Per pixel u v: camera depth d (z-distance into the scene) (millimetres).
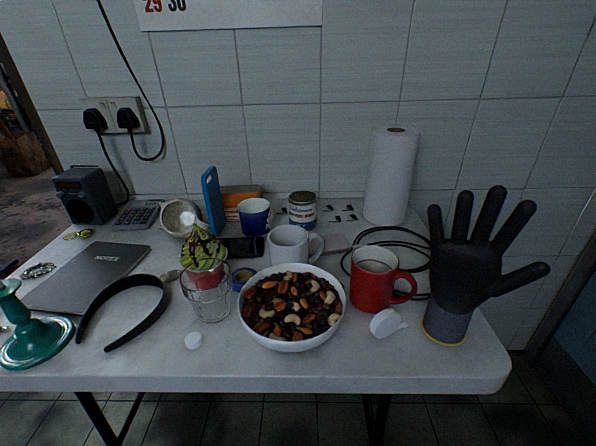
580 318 1005
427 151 842
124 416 1105
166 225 746
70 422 1093
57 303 559
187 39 713
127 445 1025
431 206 409
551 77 738
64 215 2427
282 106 788
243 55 728
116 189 926
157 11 680
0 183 3037
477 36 697
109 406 1137
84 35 713
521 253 1021
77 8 686
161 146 836
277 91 769
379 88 760
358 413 1091
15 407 1144
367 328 507
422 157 852
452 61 725
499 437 1015
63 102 794
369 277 487
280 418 1084
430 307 473
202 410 1115
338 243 691
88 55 735
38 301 565
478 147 833
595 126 797
